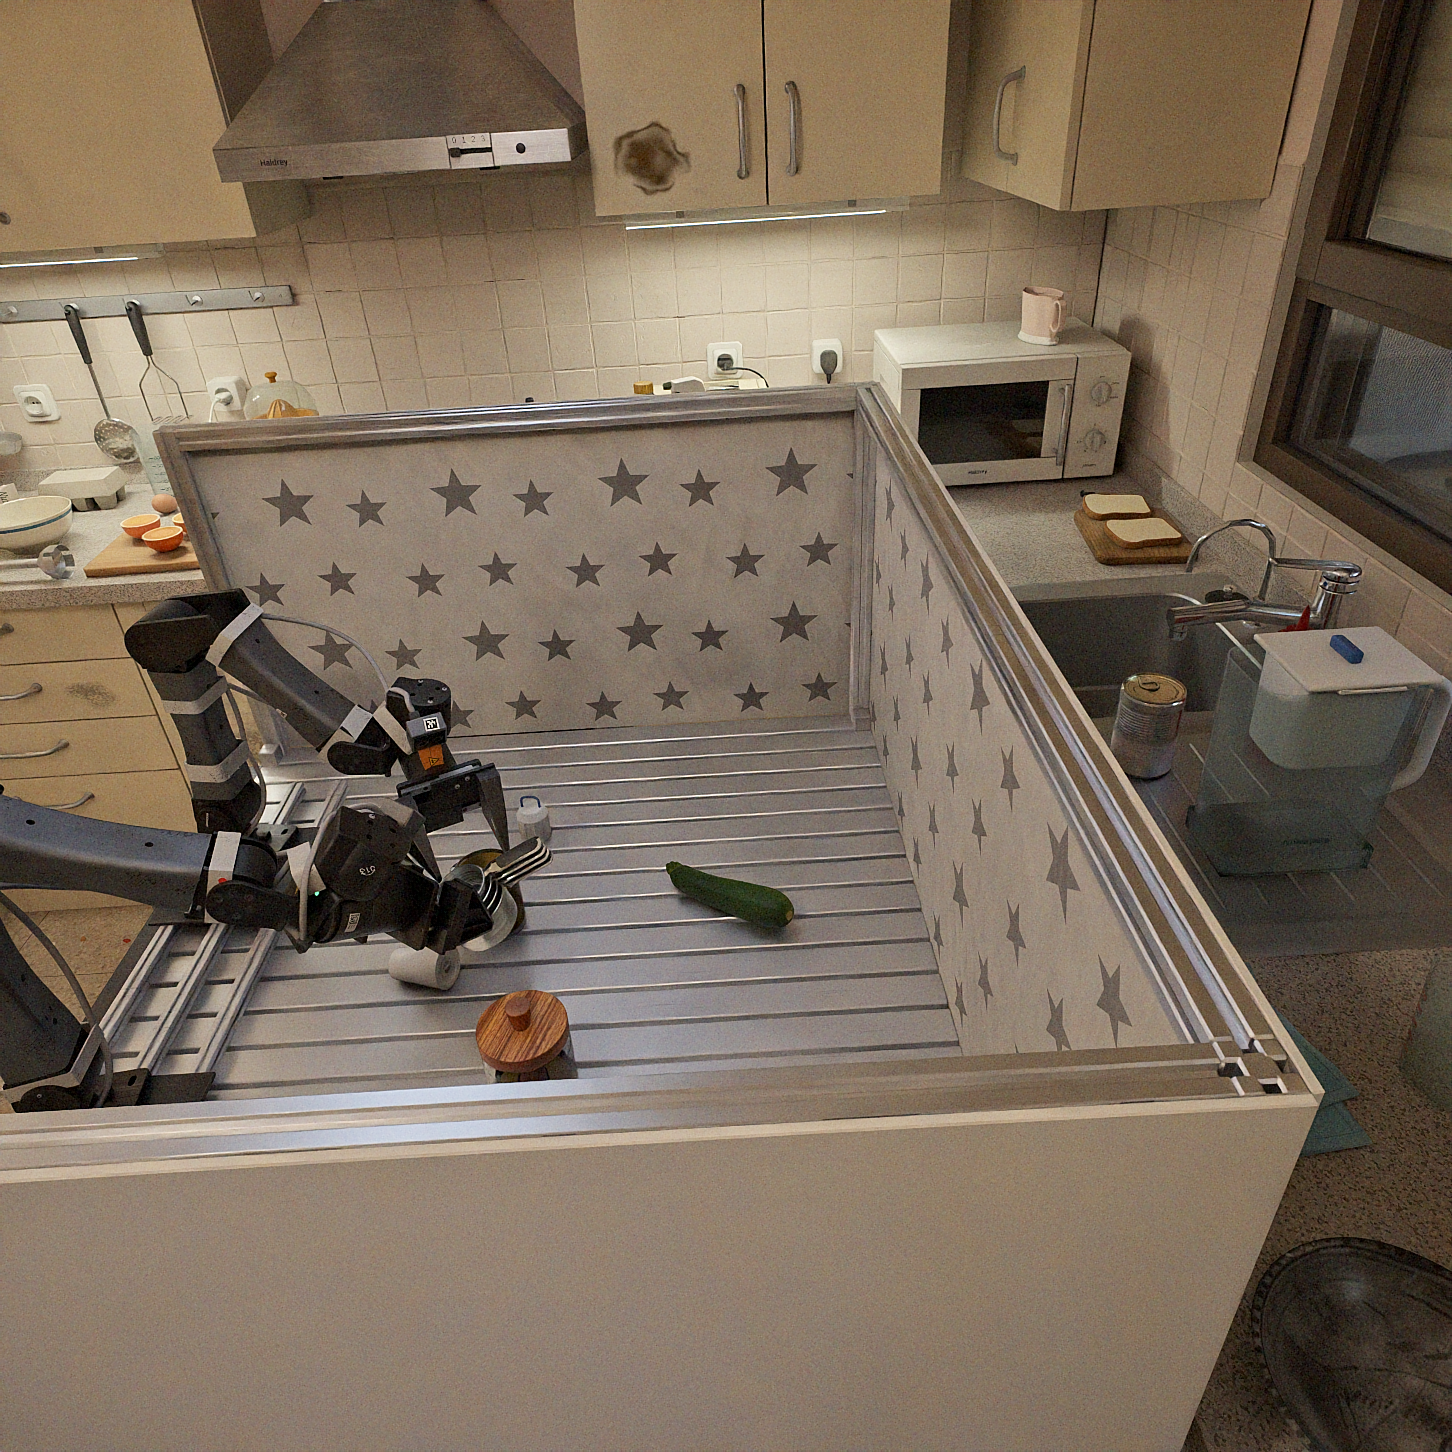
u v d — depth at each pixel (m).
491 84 1.722
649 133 1.827
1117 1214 0.473
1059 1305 0.514
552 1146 0.436
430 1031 1.204
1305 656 1.008
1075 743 0.674
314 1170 0.439
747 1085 0.457
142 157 1.826
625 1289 0.496
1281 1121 0.439
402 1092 0.464
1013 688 0.745
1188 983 0.492
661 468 1.507
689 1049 1.161
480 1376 0.536
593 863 1.446
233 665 1.205
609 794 1.583
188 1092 1.118
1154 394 2.044
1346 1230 0.771
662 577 1.601
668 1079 0.462
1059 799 0.657
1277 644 1.030
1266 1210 0.474
